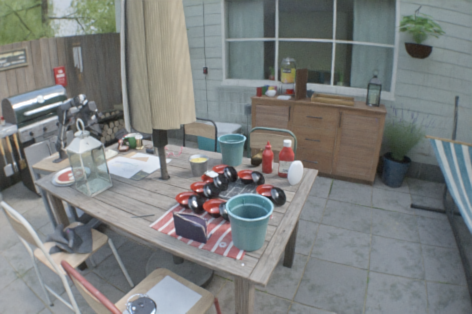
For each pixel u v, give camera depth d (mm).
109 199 1260
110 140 4004
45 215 2314
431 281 1469
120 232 2145
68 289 1110
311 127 2849
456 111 2211
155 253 1821
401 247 1838
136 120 1191
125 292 1563
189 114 1305
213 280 1687
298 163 1332
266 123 3076
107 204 1217
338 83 3098
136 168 1567
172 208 1187
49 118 2544
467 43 2047
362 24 2691
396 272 1610
